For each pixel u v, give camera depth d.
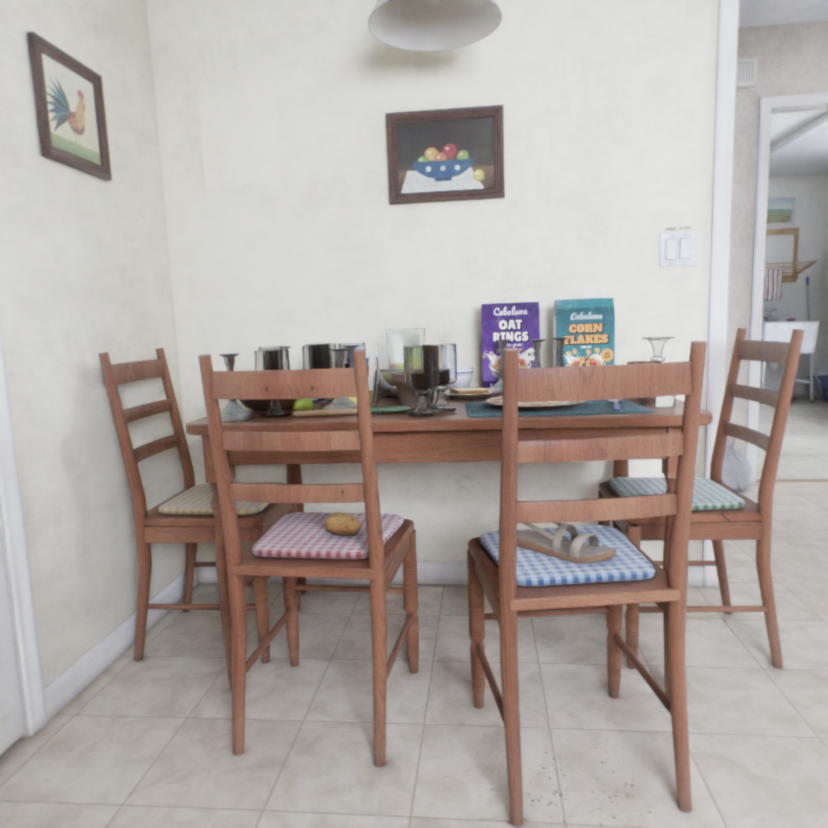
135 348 2.174
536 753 1.499
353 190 2.320
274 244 2.376
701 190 2.203
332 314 2.391
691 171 2.198
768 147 3.494
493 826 1.289
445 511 2.453
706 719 1.604
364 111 2.278
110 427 2.020
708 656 1.897
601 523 2.147
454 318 2.348
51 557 1.737
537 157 2.241
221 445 1.444
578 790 1.379
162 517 1.923
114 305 2.056
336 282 2.373
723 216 2.199
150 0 2.300
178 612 2.322
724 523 1.773
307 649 2.019
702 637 2.008
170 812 1.360
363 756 1.510
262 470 2.504
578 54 2.183
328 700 1.740
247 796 1.396
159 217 2.357
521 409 1.660
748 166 3.526
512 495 1.217
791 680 1.762
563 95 2.205
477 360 2.360
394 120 2.254
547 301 2.306
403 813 1.331
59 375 1.784
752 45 3.442
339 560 1.515
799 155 6.308
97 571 1.939
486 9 1.851
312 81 2.282
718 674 1.801
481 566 1.465
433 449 1.638
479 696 1.671
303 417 1.701
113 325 2.048
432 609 2.268
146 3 2.303
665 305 2.267
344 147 2.303
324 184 2.328
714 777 1.405
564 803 1.343
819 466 4.142
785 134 5.536
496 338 2.207
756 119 3.490
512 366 1.149
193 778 1.459
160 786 1.438
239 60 2.298
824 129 5.436
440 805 1.349
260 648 1.669
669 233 2.227
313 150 2.315
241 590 1.527
